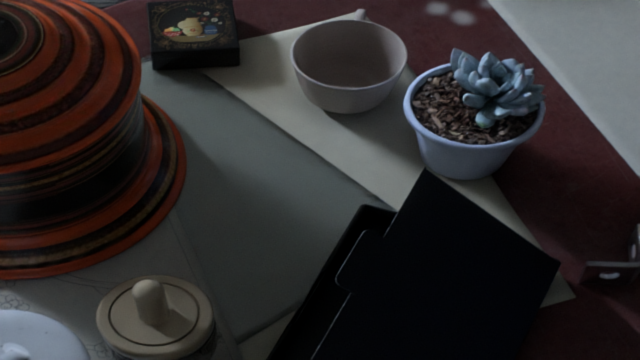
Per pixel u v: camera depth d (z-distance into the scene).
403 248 1.034
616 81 1.283
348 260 1.002
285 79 1.278
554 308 1.134
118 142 1.080
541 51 1.304
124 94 1.057
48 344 0.959
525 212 1.192
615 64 1.296
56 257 1.131
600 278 1.137
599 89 1.277
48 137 1.019
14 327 0.967
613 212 1.193
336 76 1.274
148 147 1.168
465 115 1.147
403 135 1.240
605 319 1.128
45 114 1.015
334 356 0.975
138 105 1.103
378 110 1.257
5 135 1.010
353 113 1.241
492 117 1.116
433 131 1.137
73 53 1.036
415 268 1.036
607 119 1.255
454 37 1.314
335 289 1.138
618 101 1.268
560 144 1.237
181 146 1.219
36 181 1.048
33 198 1.069
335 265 1.149
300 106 1.259
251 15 1.327
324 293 1.135
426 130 1.135
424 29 1.319
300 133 1.240
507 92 1.131
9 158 1.015
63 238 1.129
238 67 1.286
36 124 1.013
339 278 0.994
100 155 1.068
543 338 1.116
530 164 1.223
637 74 1.289
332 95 1.201
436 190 1.066
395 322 1.014
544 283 1.114
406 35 1.314
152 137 1.183
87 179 1.081
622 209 1.195
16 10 1.041
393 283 1.021
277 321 1.122
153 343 1.017
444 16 1.330
